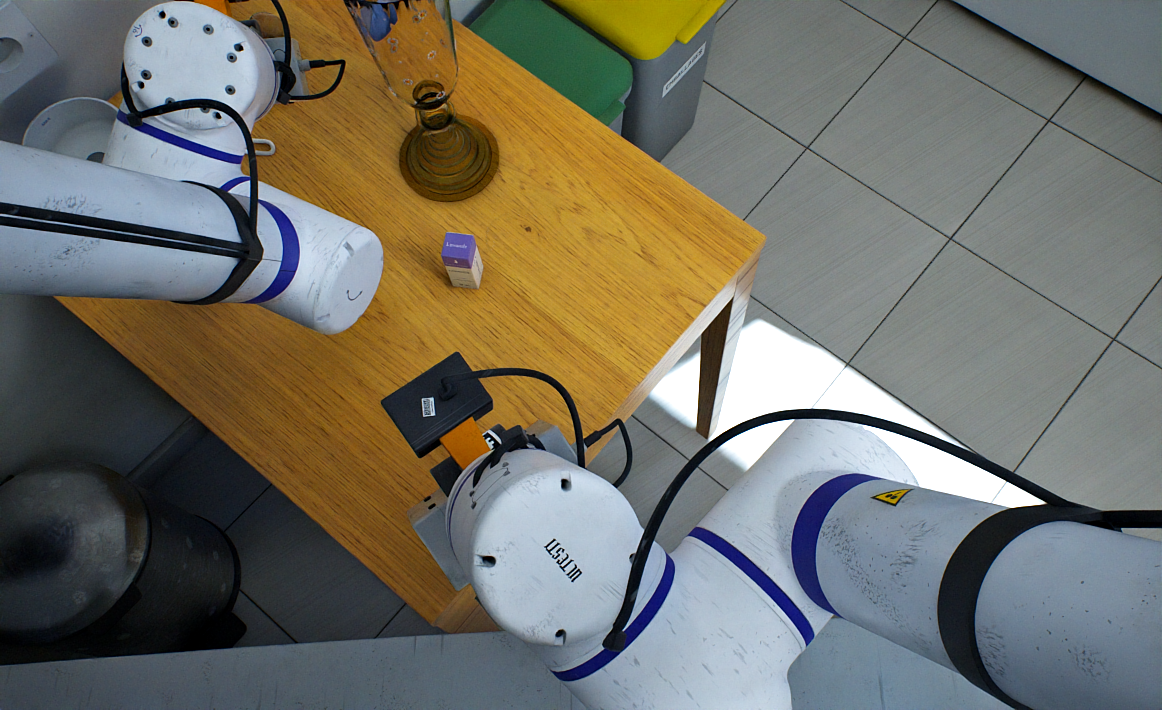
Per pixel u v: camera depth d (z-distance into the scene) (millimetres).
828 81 2111
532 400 1092
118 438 1695
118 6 1196
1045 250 1953
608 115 1600
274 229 798
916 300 1925
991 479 1796
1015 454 1810
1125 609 398
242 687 957
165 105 840
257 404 1102
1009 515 481
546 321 1126
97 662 971
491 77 1248
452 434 721
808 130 2070
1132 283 1922
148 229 603
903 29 2149
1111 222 1969
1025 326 1898
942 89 2093
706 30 1782
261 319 1138
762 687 615
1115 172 2008
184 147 869
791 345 1900
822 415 516
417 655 960
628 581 568
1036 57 2110
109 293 663
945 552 489
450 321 1130
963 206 1994
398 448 1078
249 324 1137
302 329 1132
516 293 1140
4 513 1439
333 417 1093
